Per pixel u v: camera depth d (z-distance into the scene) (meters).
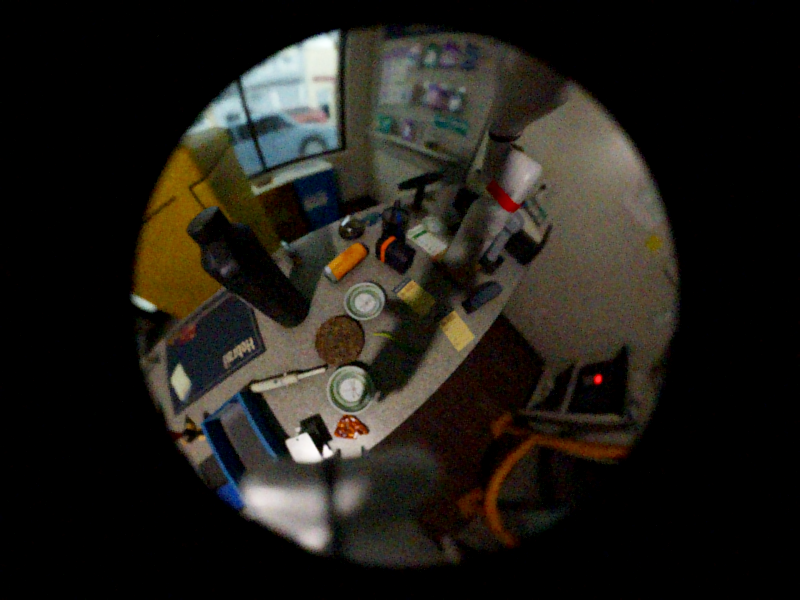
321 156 1.216
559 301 0.905
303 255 0.420
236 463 0.139
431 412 1.033
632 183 0.255
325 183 1.239
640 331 0.439
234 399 0.193
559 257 0.776
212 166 0.249
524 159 0.179
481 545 0.416
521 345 1.403
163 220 0.157
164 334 0.715
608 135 0.227
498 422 1.004
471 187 0.557
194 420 0.151
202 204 0.235
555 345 1.076
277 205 1.062
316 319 0.344
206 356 0.231
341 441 0.236
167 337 0.201
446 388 1.134
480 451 0.904
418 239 0.515
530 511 0.562
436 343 0.365
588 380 0.689
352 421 0.256
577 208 0.548
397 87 0.719
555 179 0.558
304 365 0.293
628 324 0.507
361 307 0.368
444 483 0.760
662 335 0.306
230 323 0.286
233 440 0.168
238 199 0.423
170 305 0.293
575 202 0.541
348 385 0.286
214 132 0.233
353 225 0.445
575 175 0.464
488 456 0.882
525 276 1.053
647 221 0.266
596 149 0.309
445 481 0.769
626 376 0.420
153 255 0.169
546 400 1.050
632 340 0.495
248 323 0.299
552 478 0.726
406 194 1.506
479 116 0.597
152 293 0.208
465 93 0.533
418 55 0.429
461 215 0.636
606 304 0.613
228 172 0.353
